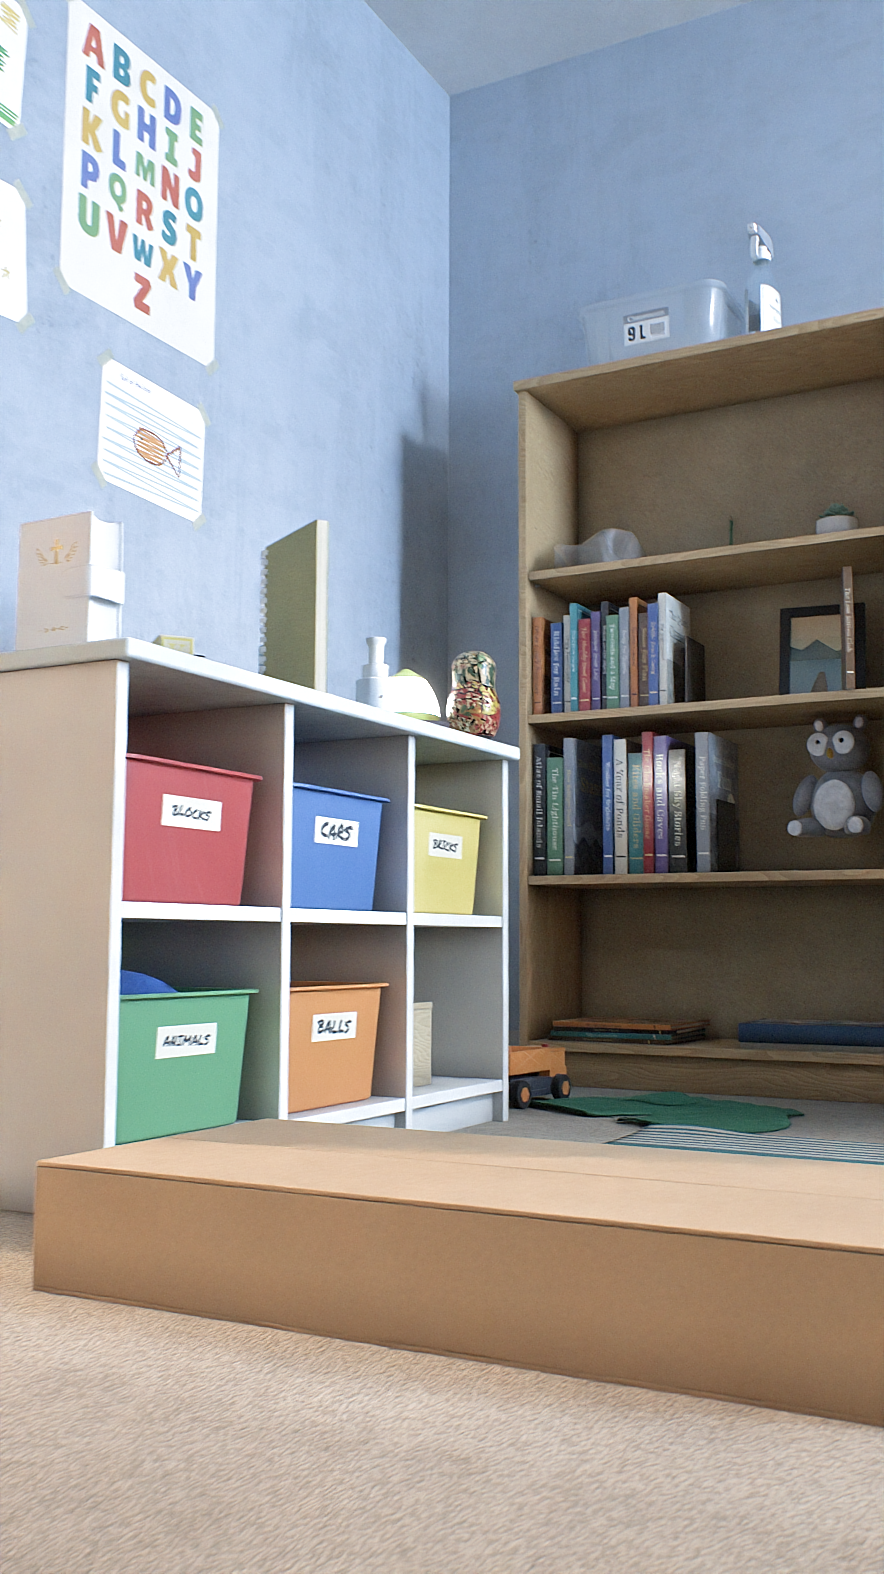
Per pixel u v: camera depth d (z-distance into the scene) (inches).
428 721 87.37
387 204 130.23
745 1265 35.91
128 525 96.28
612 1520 28.46
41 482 89.16
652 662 114.19
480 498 136.43
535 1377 37.78
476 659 92.83
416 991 95.32
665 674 113.77
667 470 126.48
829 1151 77.23
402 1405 35.46
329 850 76.89
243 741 72.86
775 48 126.46
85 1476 30.68
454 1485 30.26
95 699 61.16
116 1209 45.62
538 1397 36.12
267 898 71.21
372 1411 34.99
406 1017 81.11
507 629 133.67
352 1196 41.52
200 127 105.54
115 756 60.35
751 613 121.53
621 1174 45.09
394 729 80.82
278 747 71.78
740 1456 32.03
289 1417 34.53
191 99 104.72
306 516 115.78
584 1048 112.90
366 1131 55.03
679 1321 36.57
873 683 116.05
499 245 138.14
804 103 124.67
